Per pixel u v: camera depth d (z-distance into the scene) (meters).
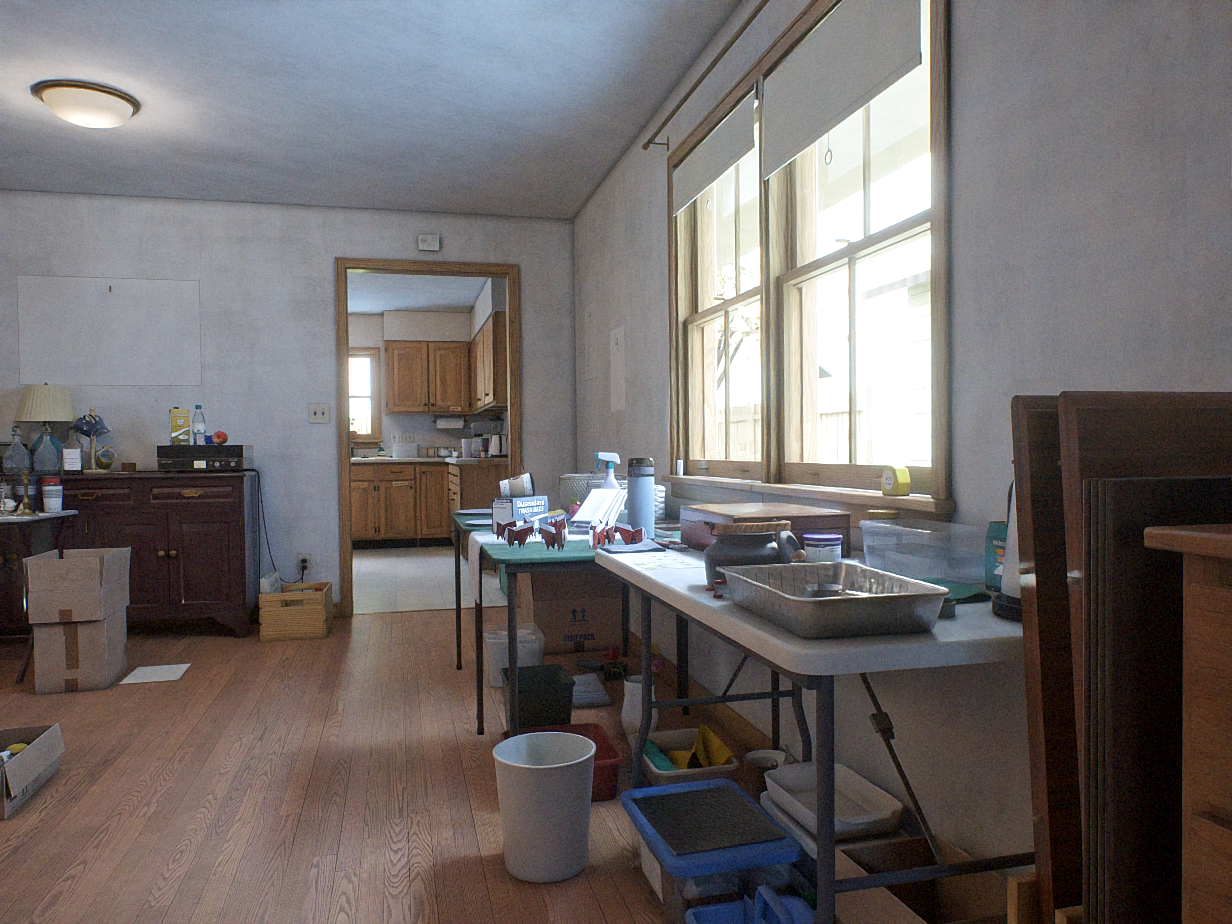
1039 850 1.082
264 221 5.146
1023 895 1.085
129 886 2.036
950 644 1.151
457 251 5.418
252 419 5.152
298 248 5.194
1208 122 1.237
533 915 1.889
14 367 4.849
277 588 4.868
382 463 8.889
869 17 2.073
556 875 2.030
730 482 2.898
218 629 4.974
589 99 3.661
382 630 4.896
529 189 4.923
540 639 4.271
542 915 1.889
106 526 4.583
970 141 1.746
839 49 2.214
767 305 2.708
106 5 2.849
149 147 4.178
